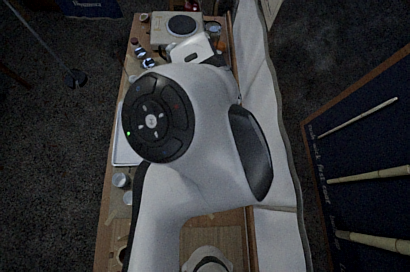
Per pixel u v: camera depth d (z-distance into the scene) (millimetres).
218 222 696
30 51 1837
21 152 1458
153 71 132
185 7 1511
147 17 1006
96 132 1603
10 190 1350
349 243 309
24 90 1667
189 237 658
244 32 1028
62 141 1532
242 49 1129
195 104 123
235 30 1231
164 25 954
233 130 161
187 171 149
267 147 216
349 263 307
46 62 1801
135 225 191
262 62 786
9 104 1600
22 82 1575
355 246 297
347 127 321
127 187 710
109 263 598
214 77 170
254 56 914
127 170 733
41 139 1521
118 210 677
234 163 159
